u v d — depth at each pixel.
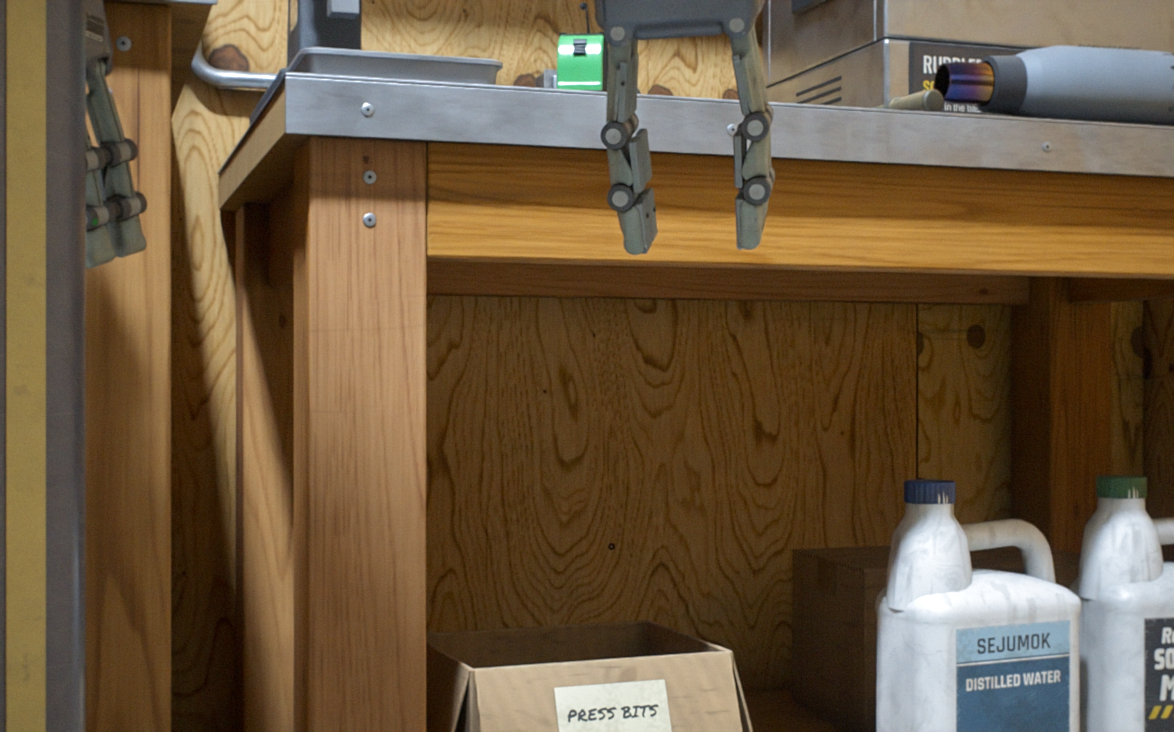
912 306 1.968
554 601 1.821
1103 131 1.349
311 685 1.157
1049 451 1.925
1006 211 1.342
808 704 1.777
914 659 1.410
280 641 1.628
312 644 1.157
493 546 1.798
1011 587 1.436
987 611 1.412
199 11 1.108
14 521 0.529
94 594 1.070
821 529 1.929
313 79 1.136
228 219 1.703
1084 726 1.512
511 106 1.183
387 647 1.174
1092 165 1.346
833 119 1.268
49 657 0.547
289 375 1.630
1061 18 1.633
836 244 1.291
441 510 1.778
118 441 1.075
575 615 1.829
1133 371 2.073
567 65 1.282
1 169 0.523
